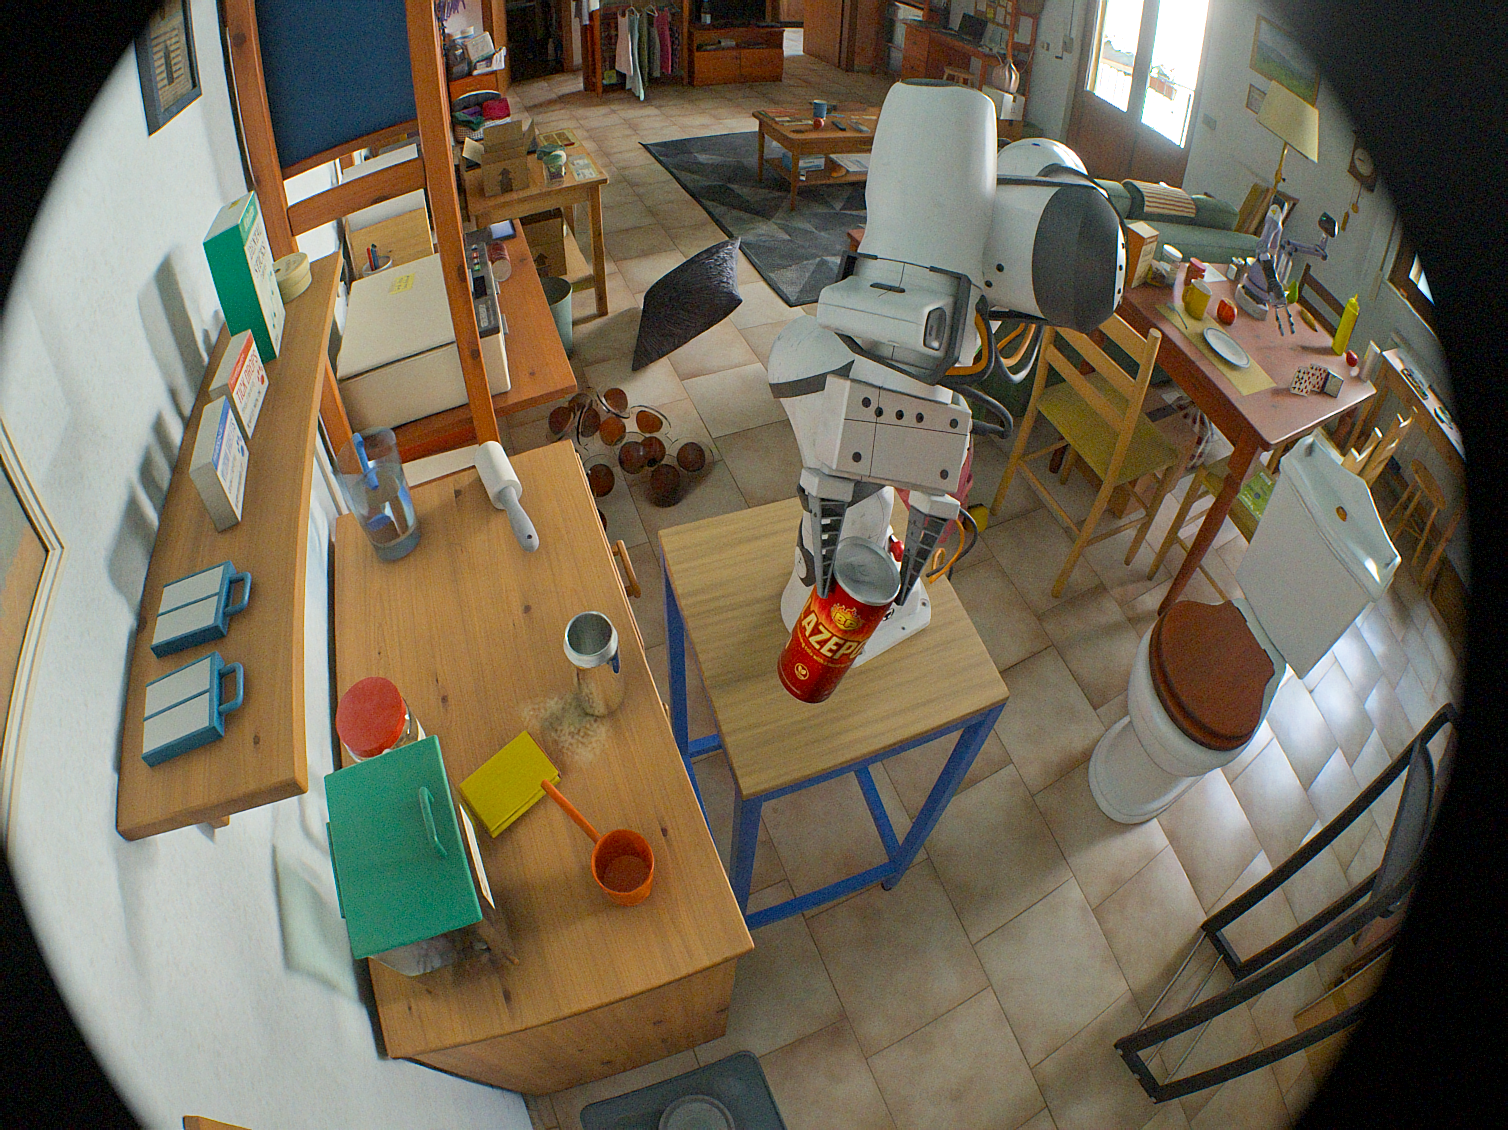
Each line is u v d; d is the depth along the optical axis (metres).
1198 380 1.587
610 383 2.587
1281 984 1.186
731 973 0.819
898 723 0.907
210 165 0.601
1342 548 1.074
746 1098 1.210
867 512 0.820
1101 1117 1.097
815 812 1.617
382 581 0.995
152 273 0.458
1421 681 1.725
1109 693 1.798
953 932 1.426
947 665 0.961
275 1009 0.429
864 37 5.870
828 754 0.881
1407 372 1.929
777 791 0.876
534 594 0.986
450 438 1.667
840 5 5.684
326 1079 0.458
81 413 0.330
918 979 1.364
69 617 0.294
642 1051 1.085
